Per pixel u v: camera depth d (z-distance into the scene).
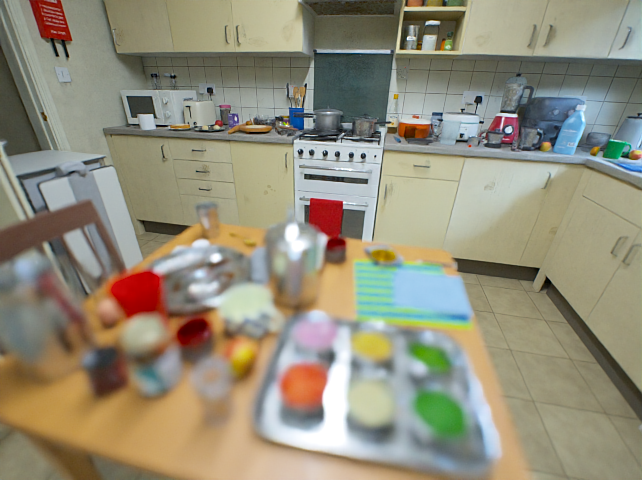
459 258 2.131
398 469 0.385
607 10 1.497
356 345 0.541
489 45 1.675
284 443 0.411
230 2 1.839
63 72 1.833
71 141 1.957
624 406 1.247
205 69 2.366
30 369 0.460
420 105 2.173
